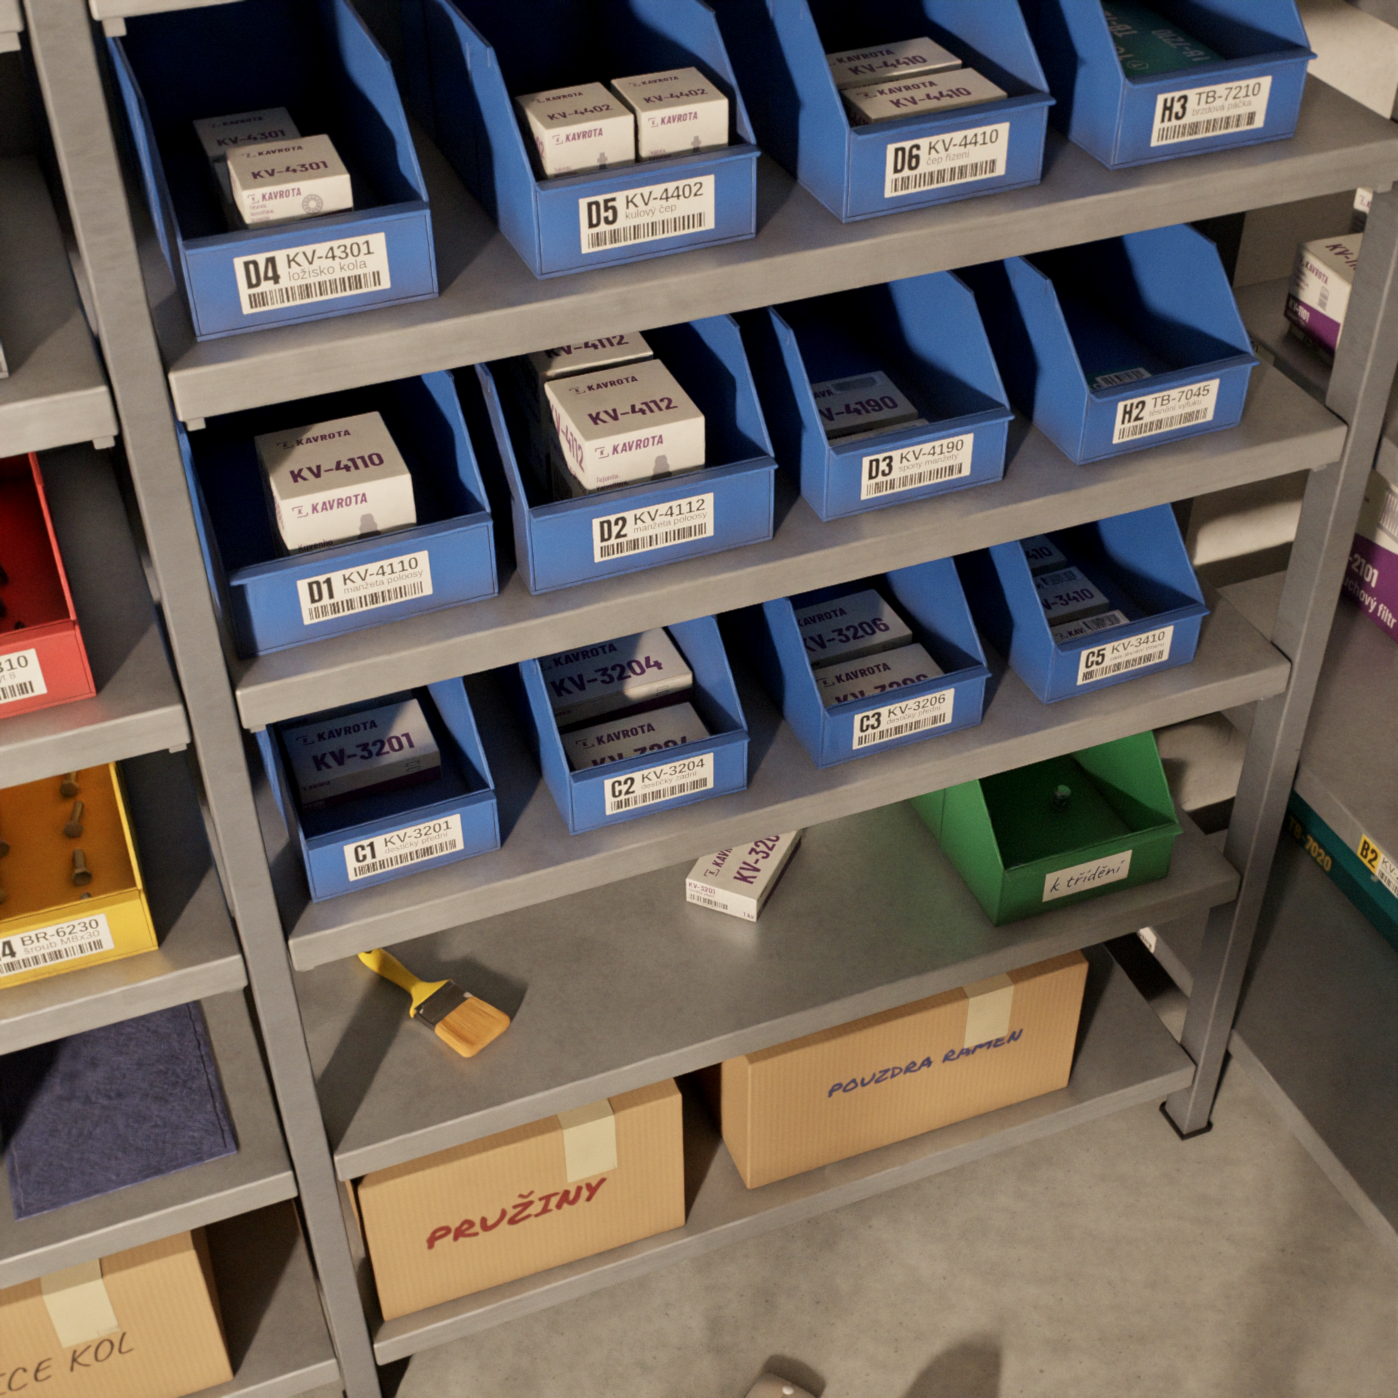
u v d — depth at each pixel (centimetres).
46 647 123.4
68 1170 158.1
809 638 165.0
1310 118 139.1
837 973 174.5
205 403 114.1
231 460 148.7
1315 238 188.6
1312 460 152.8
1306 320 168.3
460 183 131.9
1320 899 220.1
